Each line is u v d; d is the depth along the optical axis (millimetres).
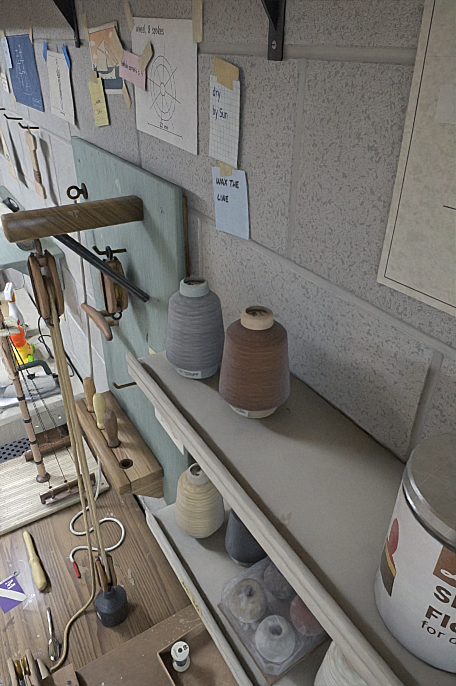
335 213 464
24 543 1409
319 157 461
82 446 914
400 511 305
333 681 496
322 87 435
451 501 276
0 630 1203
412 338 425
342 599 356
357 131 415
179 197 679
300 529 407
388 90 378
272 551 395
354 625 329
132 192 799
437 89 338
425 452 309
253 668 583
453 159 342
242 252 625
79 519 1481
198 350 555
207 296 545
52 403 1700
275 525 410
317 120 451
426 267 383
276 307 593
